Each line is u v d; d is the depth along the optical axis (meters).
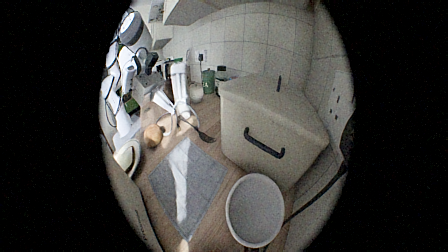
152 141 0.213
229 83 0.201
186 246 0.067
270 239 0.056
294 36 0.249
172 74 0.267
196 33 0.623
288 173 0.129
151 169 0.167
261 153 0.160
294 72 0.315
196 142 0.281
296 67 0.299
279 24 0.272
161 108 0.424
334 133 0.051
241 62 0.487
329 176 0.051
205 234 0.097
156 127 0.237
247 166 0.202
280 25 0.271
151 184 0.136
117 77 0.195
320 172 0.081
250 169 0.199
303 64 0.269
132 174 0.111
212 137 0.306
